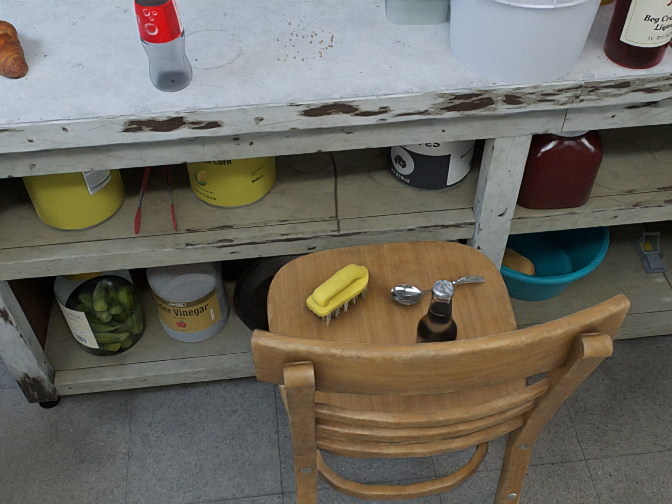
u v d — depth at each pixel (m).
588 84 1.089
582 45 1.078
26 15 1.209
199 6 1.221
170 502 1.497
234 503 1.495
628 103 1.165
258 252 1.344
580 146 1.267
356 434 0.945
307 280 1.246
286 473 1.535
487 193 1.280
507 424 1.020
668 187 1.397
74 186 1.266
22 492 1.514
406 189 1.400
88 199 1.298
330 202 1.380
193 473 1.536
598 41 1.148
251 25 1.185
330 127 1.135
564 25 1.007
